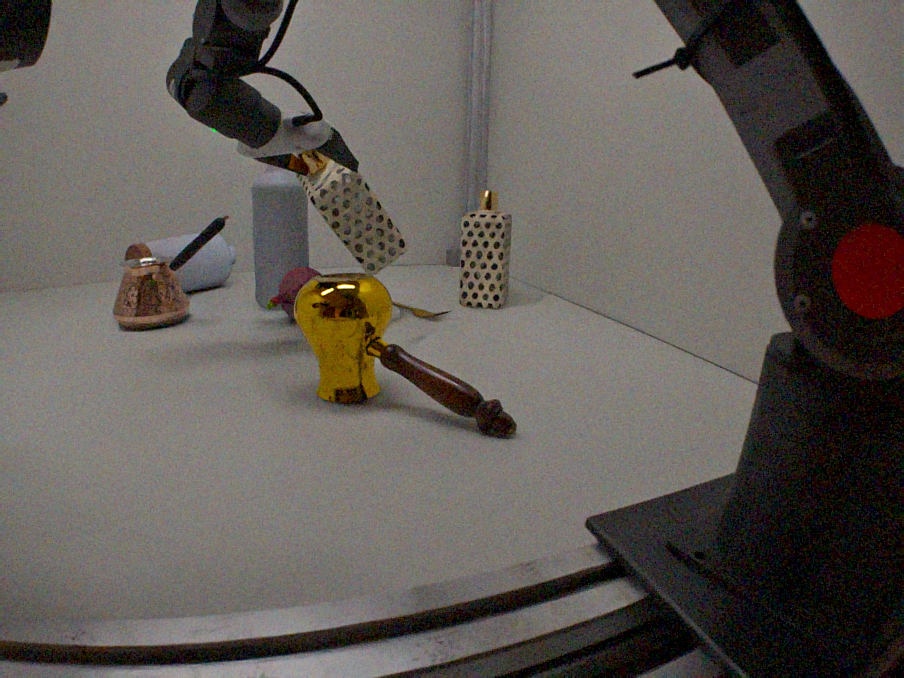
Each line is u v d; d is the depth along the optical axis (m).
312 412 0.411
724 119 0.498
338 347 0.410
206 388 0.446
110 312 0.710
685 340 0.604
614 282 0.736
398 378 0.491
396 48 1.021
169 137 0.924
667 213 0.613
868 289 0.110
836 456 0.130
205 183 0.980
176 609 0.197
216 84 0.397
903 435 0.113
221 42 0.375
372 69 1.020
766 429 0.155
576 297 0.837
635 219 0.676
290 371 0.499
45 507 0.248
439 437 0.378
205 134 0.949
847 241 0.112
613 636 0.178
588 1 0.695
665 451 0.359
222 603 0.205
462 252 0.764
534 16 0.856
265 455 0.340
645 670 0.176
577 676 0.170
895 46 0.276
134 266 0.653
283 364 0.517
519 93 0.951
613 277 0.737
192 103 0.412
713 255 0.546
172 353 0.536
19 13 0.154
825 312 0.120
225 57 0.383
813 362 0.134
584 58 0.734
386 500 0.298
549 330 0.675
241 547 0.246
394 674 0.138
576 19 0.734
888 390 0.116
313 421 0.395
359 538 0.262
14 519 0.230
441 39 1.045
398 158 1.100
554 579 0.181
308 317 0.400
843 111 0.096
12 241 0.855
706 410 0.431
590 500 0.301
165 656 0.136
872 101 0.318
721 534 0.179
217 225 0.583
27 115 0.790
